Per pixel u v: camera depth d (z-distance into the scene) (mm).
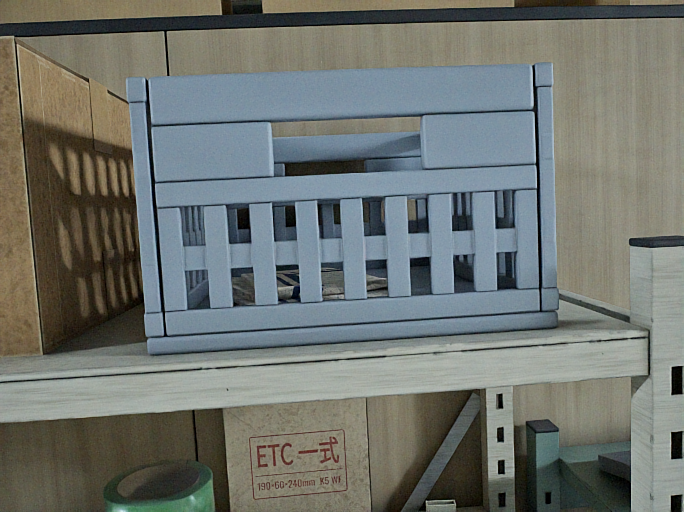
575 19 876
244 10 2953
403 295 447
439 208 444
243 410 793
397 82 432
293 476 807
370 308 444
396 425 903
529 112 442
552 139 444
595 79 885
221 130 426
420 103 435
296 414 801
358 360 423
